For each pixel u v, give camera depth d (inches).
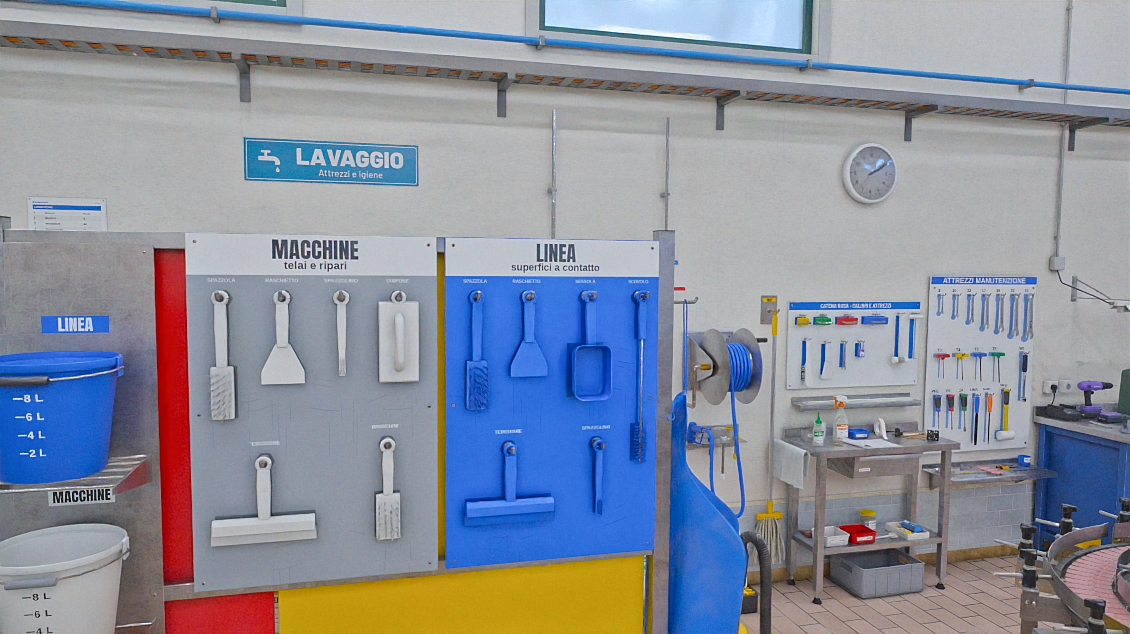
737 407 170.11
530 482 82.98
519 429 82.24
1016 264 187.00
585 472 84.54
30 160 131.67
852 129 172.62
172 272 74.33
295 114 142.13
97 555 64.01
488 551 82.31
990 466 187.21
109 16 133.20
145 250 71.96
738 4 166.72
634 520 86.46
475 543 81.88
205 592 75.66
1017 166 185.01
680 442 88.97
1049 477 181.76
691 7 163.98
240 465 75.18
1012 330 185.26
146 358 72.63
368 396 77.89
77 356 69.98
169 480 75.59
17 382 59.26
